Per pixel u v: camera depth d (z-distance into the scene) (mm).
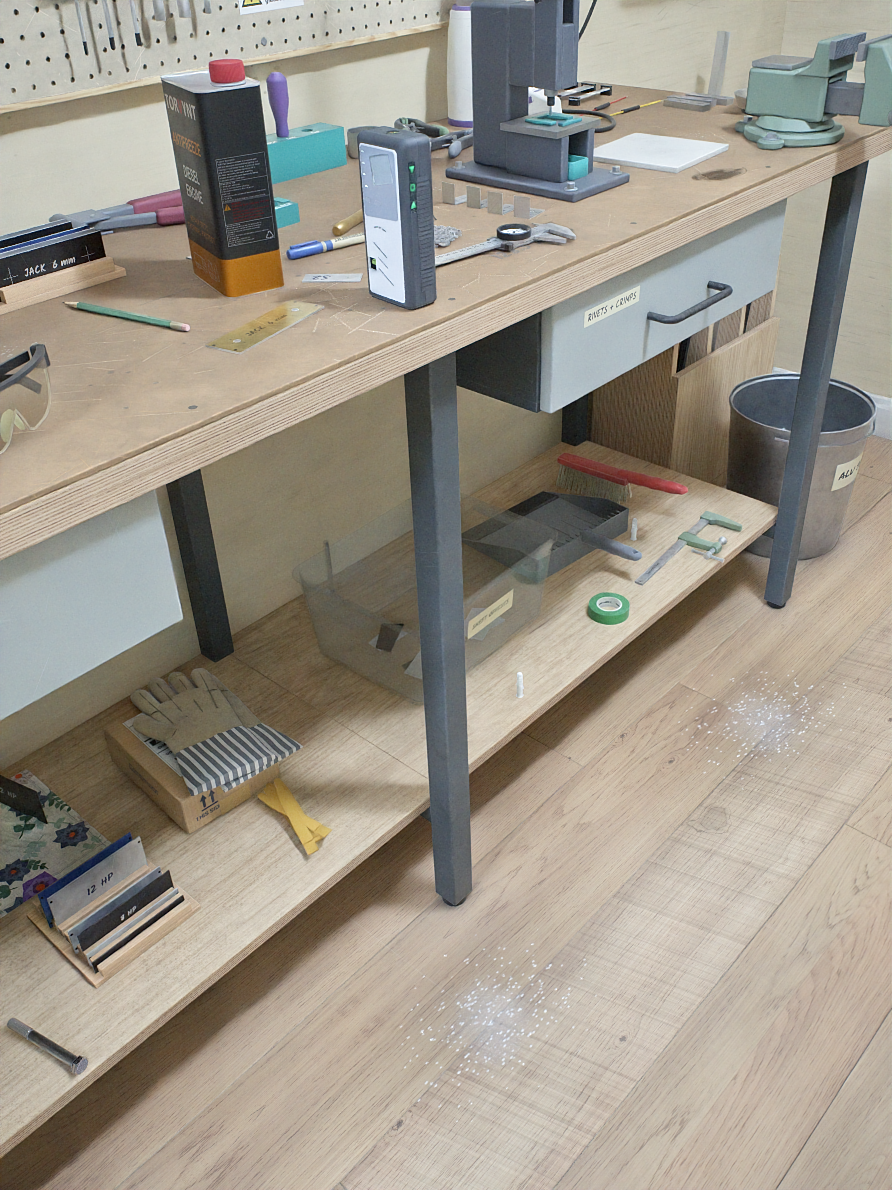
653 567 1910
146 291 1113
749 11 2332
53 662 851
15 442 836
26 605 814
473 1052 1382
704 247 1365
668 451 2298
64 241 1104
